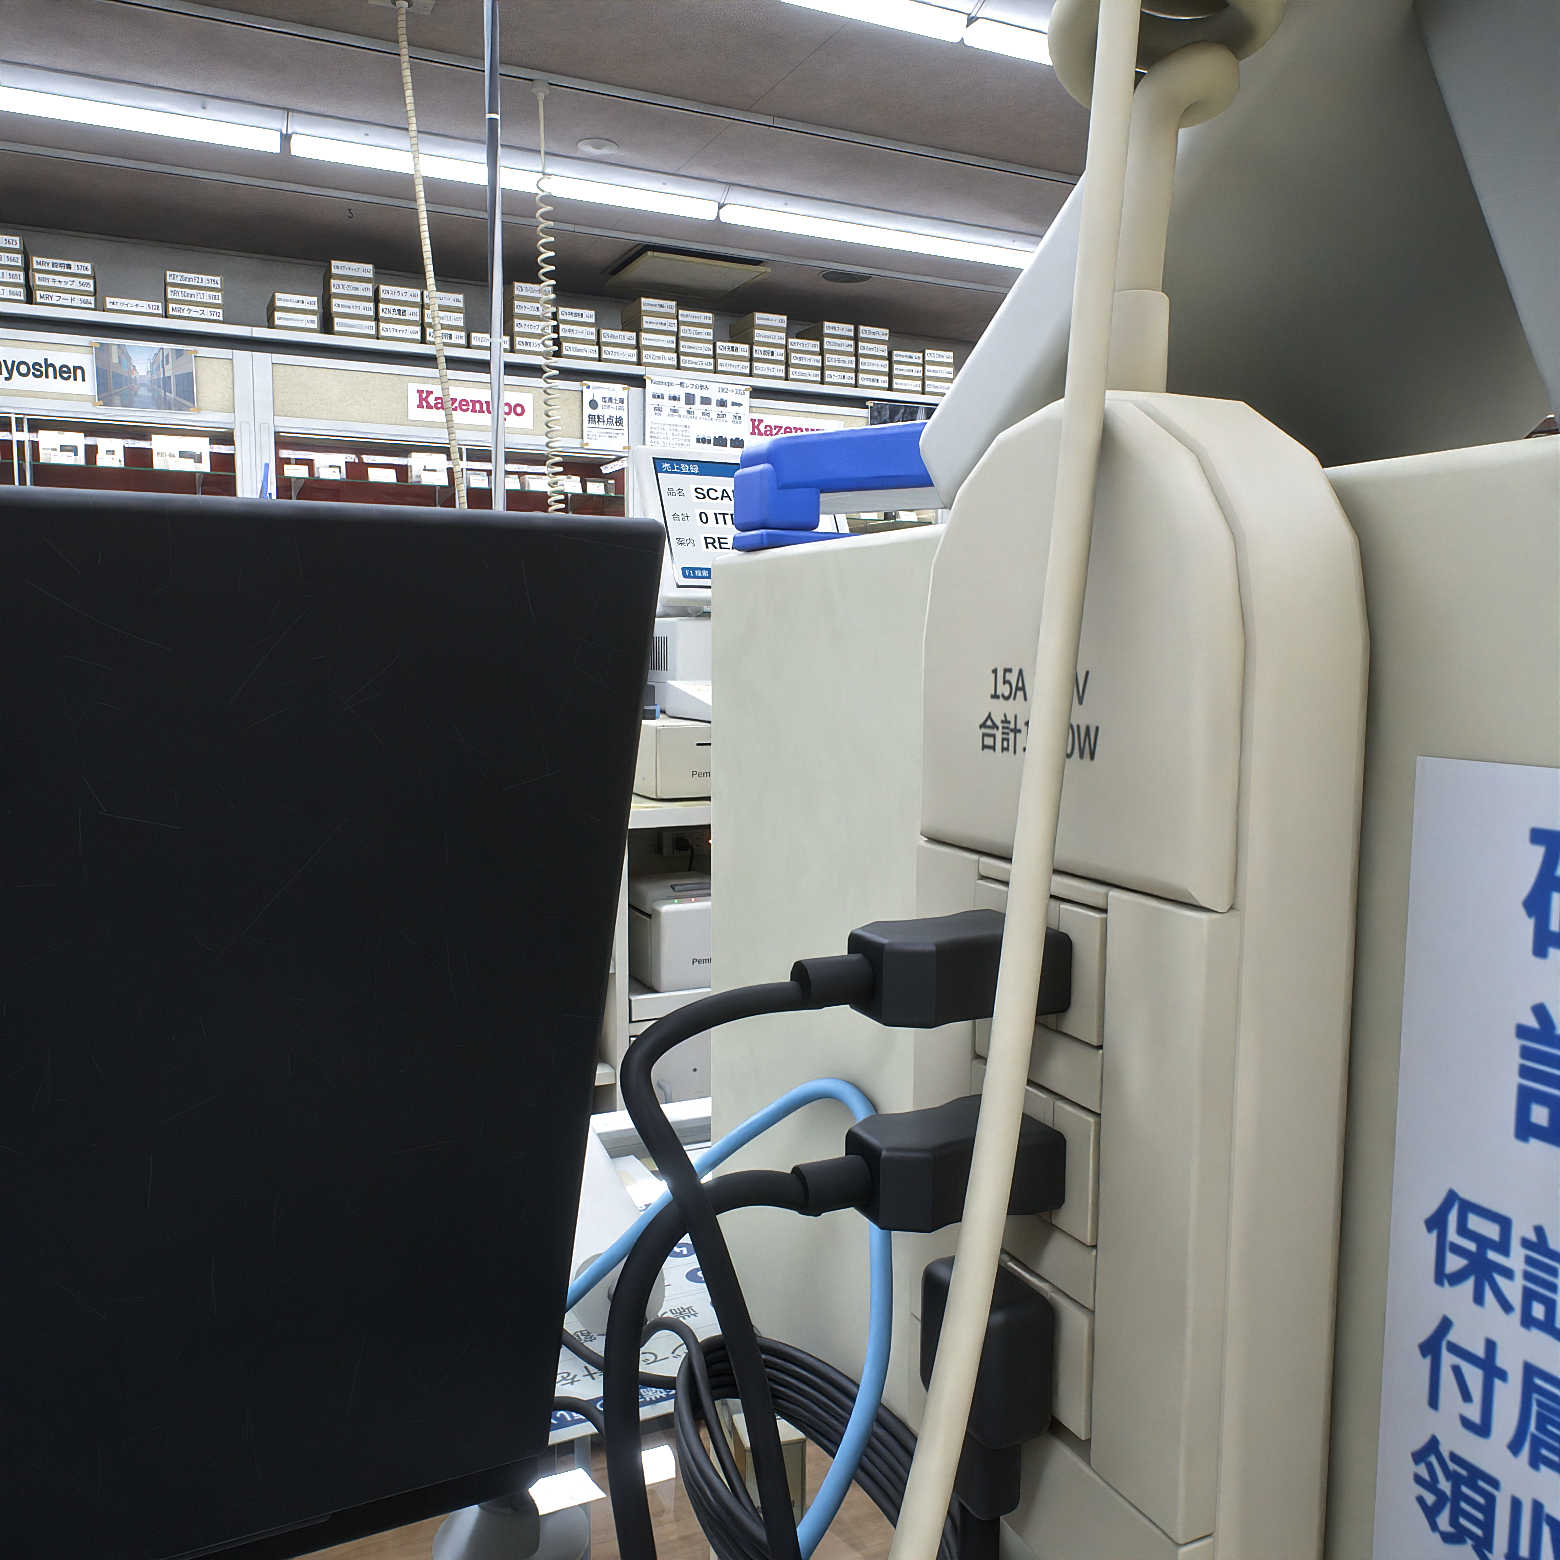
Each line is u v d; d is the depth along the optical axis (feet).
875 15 9.097
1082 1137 0.734
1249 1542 0.693
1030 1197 0.739
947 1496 0.613
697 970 6.211
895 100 11.157
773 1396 1.282
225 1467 0.984
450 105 11.319
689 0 9.445
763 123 11.506
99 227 14.728
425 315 15.178
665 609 7.340
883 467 1.404
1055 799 0.674
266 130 11.515
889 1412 1.164
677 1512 5.809
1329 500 0.677
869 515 18.162
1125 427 0.684
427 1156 0.940
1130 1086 0.701
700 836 8.200
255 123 11.435
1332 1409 0.729
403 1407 1.036
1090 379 0.681
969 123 11.638
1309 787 0.660
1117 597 0.690
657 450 7.091
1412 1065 0.672
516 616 0.794
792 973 0.713
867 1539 5.641
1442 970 0.654
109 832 0.745
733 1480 1.150
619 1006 5.993
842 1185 0.715
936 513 18.401
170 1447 0.953
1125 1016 0.702
